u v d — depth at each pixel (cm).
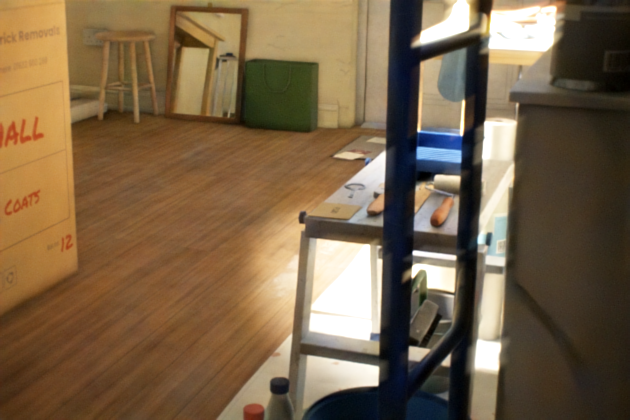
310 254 182.3
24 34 253.3
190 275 289.9
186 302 269.2
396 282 75.9
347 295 275.3
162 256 306.1
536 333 121.9
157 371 227.6
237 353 237.7
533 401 124.4
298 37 499.1
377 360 176.5
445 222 173.6
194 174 406.8
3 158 250.4
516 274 120.8
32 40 256.9
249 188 386.4
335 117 501.6
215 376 225.5
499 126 230.4
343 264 301.2
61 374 225.4
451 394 115.4
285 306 267.4
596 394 121.3
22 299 265.2
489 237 170.9
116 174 405.0
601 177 114.3
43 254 272.6
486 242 171.2
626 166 113.0
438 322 196.4
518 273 120.7
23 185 260.0
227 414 207.1
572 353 121.0
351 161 433.0
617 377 119.8
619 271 116.4
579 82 114.4
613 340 118.8
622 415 120.9
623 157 112.9
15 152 255.1
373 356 176.5
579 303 119.1
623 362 119.1
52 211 274.5
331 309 265.1
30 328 250.6
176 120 517.7
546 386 123.3
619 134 112.4
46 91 265.5
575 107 113.3
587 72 113.7
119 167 416.6
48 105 267.0
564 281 119.0
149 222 340.7
